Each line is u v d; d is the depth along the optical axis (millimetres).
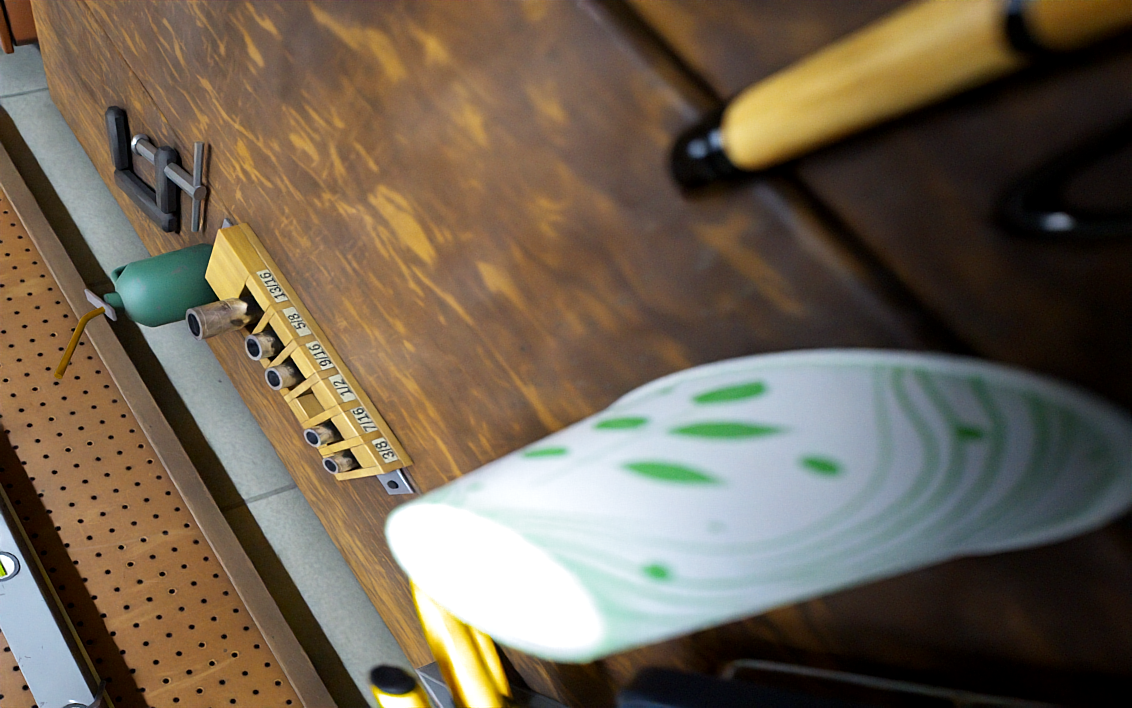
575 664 209
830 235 88
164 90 280
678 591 70
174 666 371
